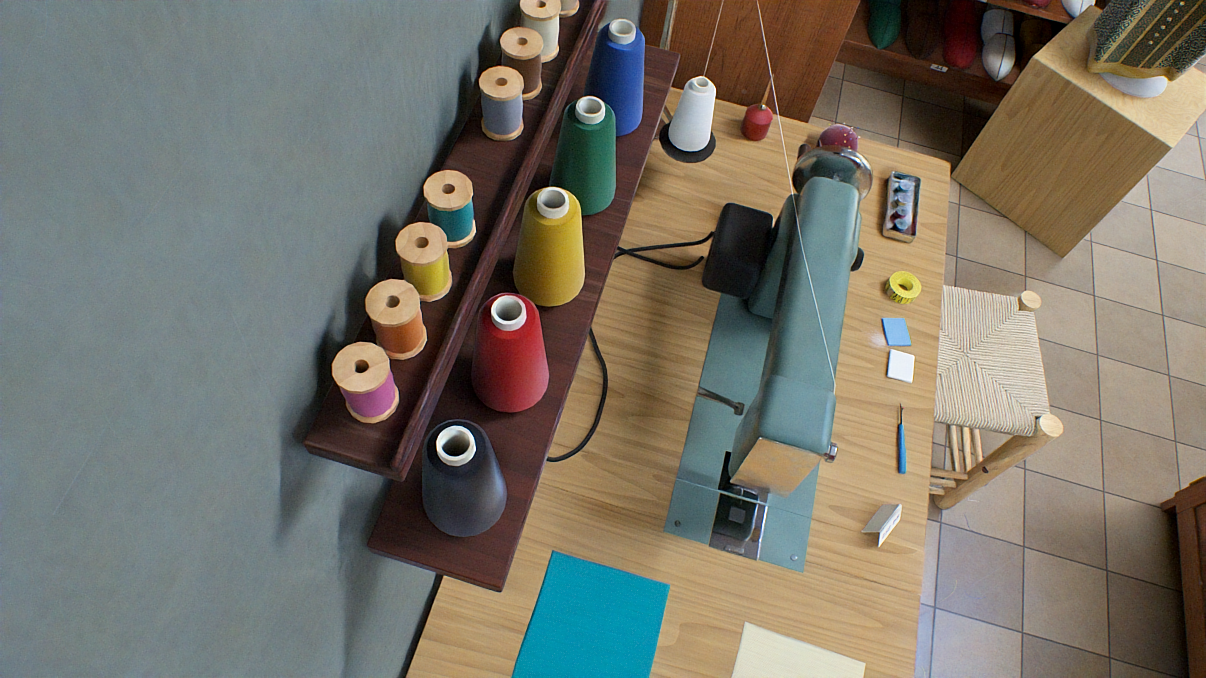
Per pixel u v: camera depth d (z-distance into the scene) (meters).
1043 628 1.732
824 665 0.928
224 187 0.295
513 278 0.705
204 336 0.311
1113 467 1.942
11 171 0.199
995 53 2.464
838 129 1.302
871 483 1.046
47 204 0.214
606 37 0.715
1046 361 2.079
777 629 0.944
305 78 0.331
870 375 1.127
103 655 0.301
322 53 0.338
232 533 0.383
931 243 1.256
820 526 1.012
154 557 0.318
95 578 0.283
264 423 0.385
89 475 0.264
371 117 0.407
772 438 0.816
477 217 0.490
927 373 1.137
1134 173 1.964
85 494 0.264
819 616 0.956
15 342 0.216
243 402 0.358
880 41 2.468
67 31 0.204
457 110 0.540
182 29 0.247
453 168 0.508
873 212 1.277
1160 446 1.982
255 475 0.391
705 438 1.056
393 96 0.427
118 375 0.265
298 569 0.486
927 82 2.557
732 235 1.071
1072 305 2.178
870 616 0.961
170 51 0.245
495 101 0.495
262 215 0.328
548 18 0.531
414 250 0.429
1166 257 2.296
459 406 0.641
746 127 1.316
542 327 0.683
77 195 0.224
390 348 0.430
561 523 0.986
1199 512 1.748
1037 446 1.512
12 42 0.188
